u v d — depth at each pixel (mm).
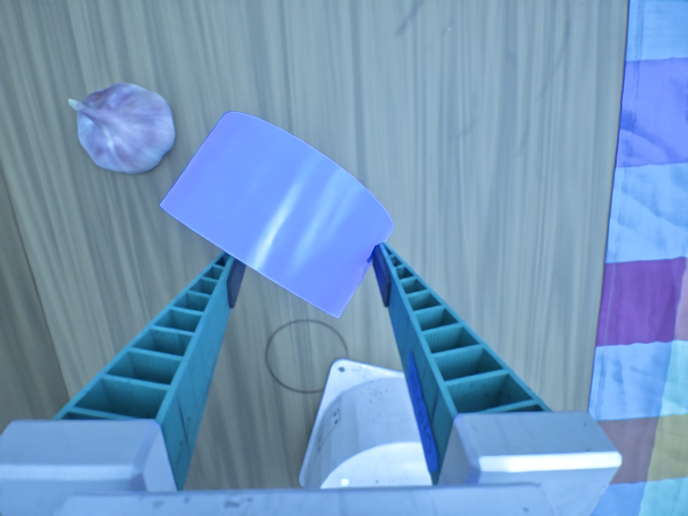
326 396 314
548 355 306
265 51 253
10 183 278
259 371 315
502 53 250
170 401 83
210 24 249
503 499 57
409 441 241
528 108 259
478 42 249
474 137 264
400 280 135
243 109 262
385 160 269
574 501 73
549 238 282
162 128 239
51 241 289
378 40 250
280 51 252
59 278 297
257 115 263
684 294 290
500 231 281
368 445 245
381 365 312
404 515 55
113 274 295
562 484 71
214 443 334
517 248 284
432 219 280
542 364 309
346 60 253
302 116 263
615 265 285
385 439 245
